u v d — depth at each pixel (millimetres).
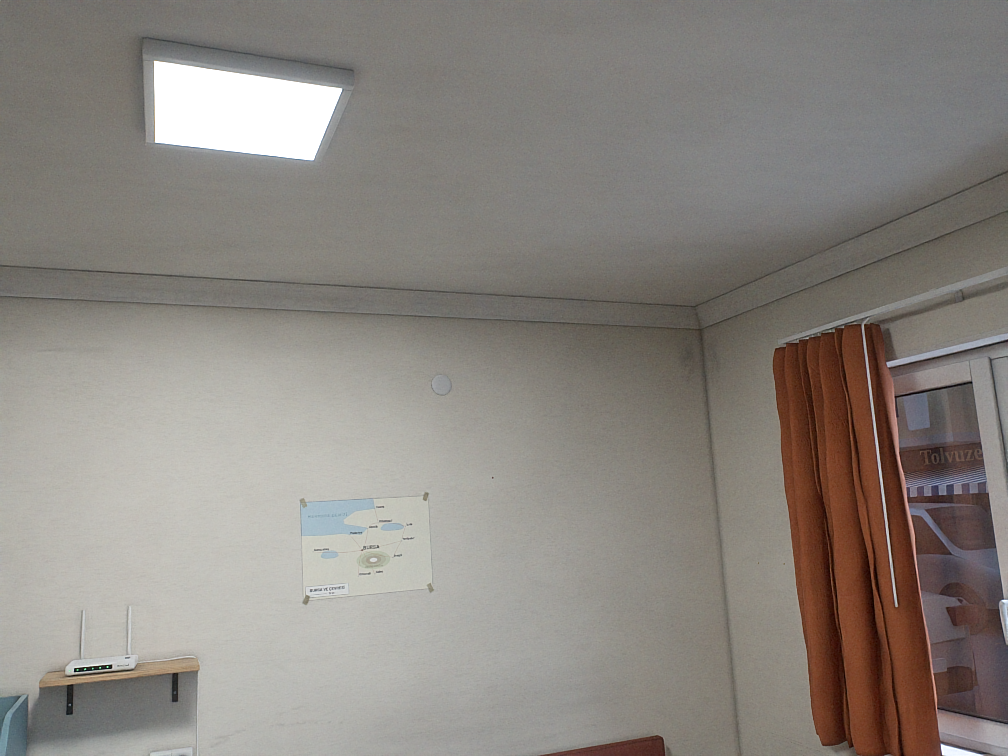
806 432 3090
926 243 2775
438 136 2021
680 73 1789
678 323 3865
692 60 1740
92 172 2120
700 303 3787
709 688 3619
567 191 2404
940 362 2856
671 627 3600
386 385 3303
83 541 2810
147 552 2877
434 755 3128
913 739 2634
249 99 1740
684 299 3700
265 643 2971
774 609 3433
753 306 3567
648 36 1644
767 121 2033
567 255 2992
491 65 1719
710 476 3809
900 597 2697
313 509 3113
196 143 1923
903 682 2667
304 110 1797
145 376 2972
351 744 3023
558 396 3584
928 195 2585
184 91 1696
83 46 1579
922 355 2820
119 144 1977
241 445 3055
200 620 2904
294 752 2946
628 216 2632
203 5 1476
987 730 2654
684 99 1903
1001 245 2526
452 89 1806
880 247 2920
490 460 3415
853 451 2828
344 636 3078
